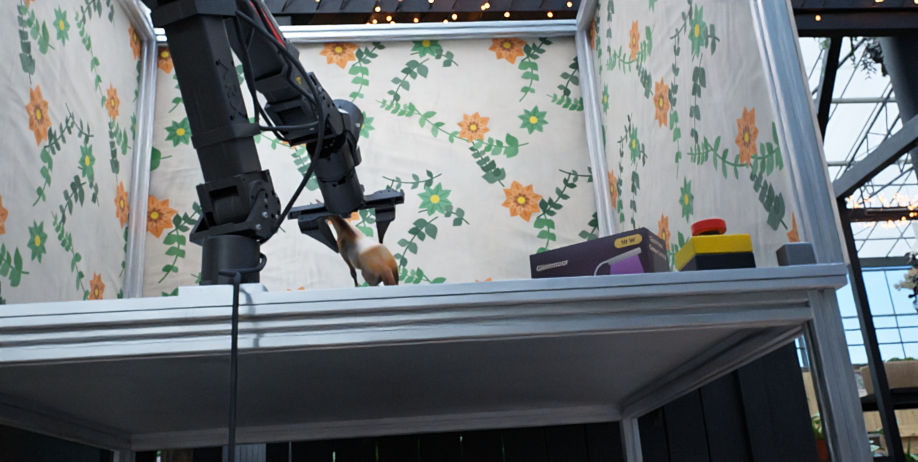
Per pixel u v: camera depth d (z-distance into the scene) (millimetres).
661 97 1481
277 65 1029
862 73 13711
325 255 1822
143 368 1039
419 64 1996
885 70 7330
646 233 1126
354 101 1953
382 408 1535
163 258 1798
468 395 1452
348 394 1349
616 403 1703
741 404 2151
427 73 1989
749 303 873
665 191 1482
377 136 1926
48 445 1679
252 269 867
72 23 1533
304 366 1098
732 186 1176
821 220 905
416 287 844
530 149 1938
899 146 3701
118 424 1497
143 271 1786
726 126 1189
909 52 4007
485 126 1951
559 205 1895
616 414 1703
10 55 1284
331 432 1657
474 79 1991
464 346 1045
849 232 4189
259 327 832
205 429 1646
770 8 986
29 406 1206
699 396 2167
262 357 1025
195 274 1791
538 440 2083
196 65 896
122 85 1792
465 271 1829
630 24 1659
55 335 817
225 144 902
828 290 881
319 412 1528
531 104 1978
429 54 2007
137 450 1633
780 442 2131
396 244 1841
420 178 1897
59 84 1463
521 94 1985
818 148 927
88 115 1591
